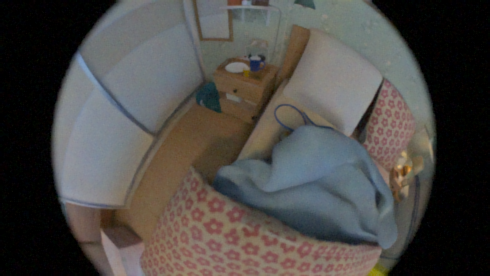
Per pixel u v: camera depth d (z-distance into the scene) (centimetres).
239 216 33.2
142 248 56.8
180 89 104.9
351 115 43.1
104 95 31.5
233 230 29.6
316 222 34.6
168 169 99.7
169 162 102.6
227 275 25.7
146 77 61.3
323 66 39.5
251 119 100.6
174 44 63.9
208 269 26.5
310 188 38.7
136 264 34.8
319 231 32.0
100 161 41.1
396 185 38.2
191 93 123.4
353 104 39.8
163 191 90.8
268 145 54.1
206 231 29.2
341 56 31.6
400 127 23.4
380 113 34.8
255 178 41.8
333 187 43.1
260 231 29.2
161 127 104.9
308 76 47.3
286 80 75.3
